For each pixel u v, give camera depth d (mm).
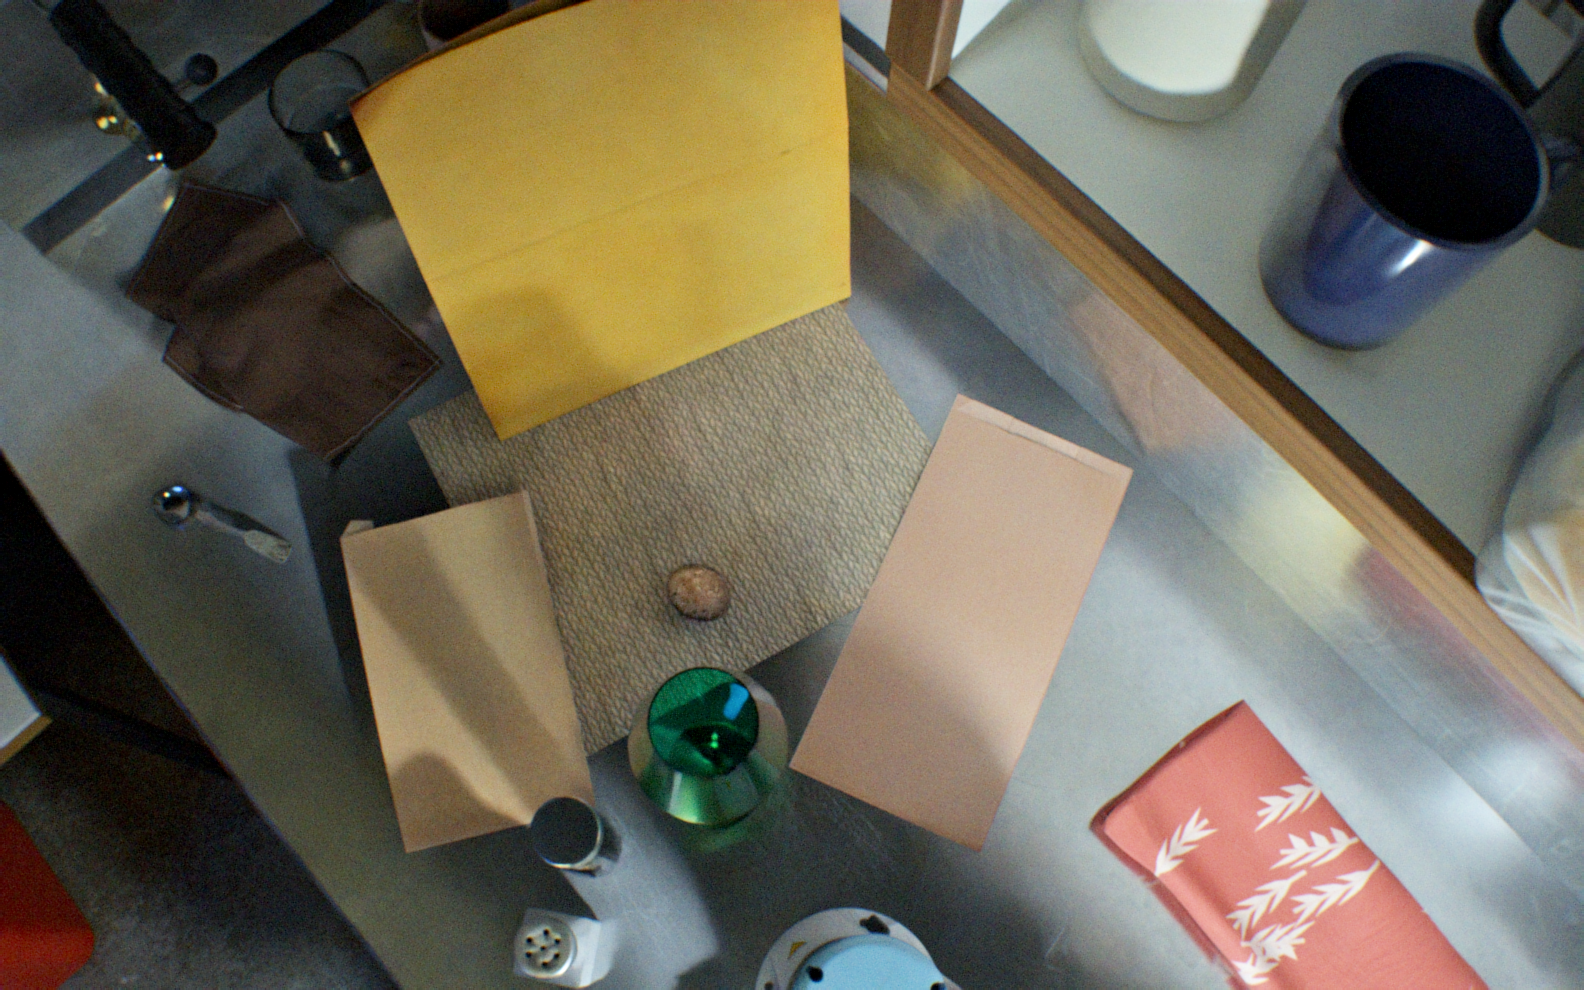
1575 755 796
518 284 884
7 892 1548
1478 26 471
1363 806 928
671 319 984
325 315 1039
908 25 471
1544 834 889
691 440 1013
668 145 841
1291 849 891
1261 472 884
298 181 1089
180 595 971
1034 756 940
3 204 1014
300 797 925
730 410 1021
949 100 493
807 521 993
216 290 1034
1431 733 928
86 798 1798
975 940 898
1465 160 421
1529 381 459
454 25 1111
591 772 933
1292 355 461
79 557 980
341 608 970
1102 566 986
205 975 1724
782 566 981
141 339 1040
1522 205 392
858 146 1021
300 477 1003
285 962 1732
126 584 974
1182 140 489
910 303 1055
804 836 920
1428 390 457
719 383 1028
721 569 980
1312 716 950
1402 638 877
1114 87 487
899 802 927
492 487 999
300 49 1134
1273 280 455
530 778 915
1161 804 904
